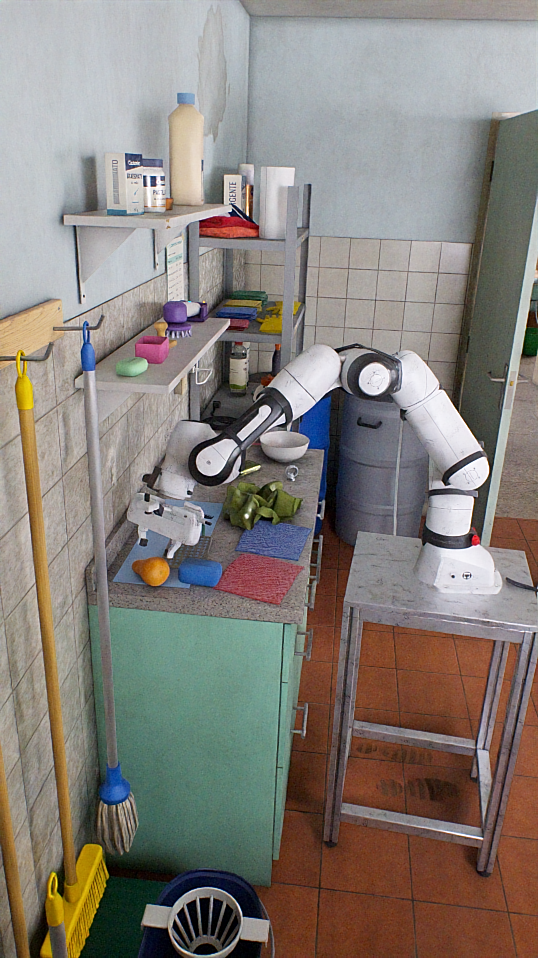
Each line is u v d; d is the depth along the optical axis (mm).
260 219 2473
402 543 2081
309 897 1955
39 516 1212
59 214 1386
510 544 3900
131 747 1849
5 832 1241
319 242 3694
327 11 3201
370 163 3533
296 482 2326
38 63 1249
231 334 2540
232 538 1956
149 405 2118
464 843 1999
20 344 1213
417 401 1690
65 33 1350
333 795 2037
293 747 2466
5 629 1279
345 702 1903
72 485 1550
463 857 2087
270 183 2401
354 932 1869
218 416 2837
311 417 3579
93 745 1831
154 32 1903
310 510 2136
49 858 1581
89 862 1639
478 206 3549
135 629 1711
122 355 1712
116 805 1735
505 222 3168
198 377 2610
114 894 1917
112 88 1621
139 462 2058
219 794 1874
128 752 1857
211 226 2465
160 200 1535
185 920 1754
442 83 3371
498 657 2161
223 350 3265
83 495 1622
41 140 1284
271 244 2412
